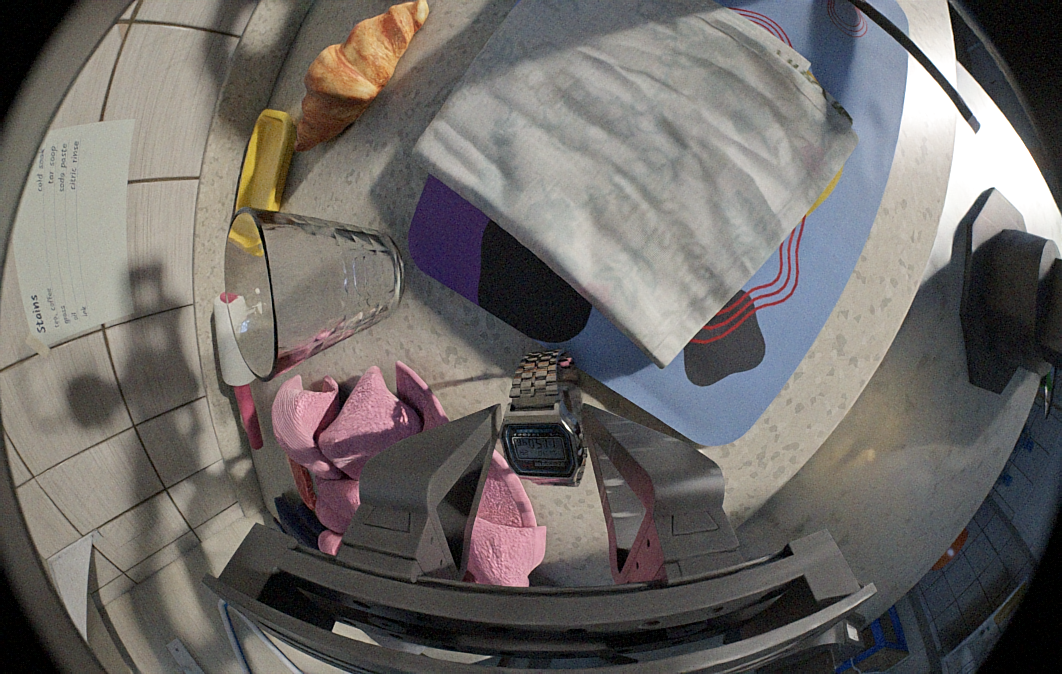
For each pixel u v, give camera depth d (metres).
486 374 0.176
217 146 0.182
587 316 0.144
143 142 0.109
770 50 0.069
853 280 0.090
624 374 0.144
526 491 0.188
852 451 0.174
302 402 0.191
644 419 0.147
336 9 0.145
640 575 0.065
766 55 0.072
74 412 0.107
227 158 0.201
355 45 0.117
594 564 0.185
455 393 0.188
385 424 0.174
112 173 0.092
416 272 0.177
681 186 0.109
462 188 0.143
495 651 0.056
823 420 0.109
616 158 0.115
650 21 0.087
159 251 0.186
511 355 0.167
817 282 0.097
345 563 0.053
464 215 0.153
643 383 0.141
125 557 0.168
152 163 0.131
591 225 0.127
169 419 0.265
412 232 0.168
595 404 0.156
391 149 0.162
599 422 0.112
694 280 0.118
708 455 0.138
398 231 0.175
